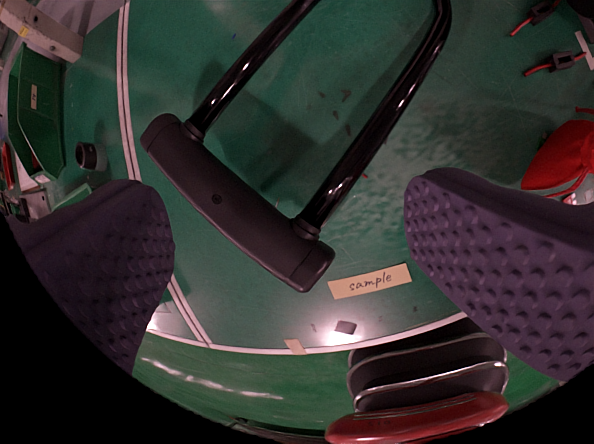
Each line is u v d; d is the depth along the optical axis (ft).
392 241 0.783
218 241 0.811
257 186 0.861
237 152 0.896
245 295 0.746
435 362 0.990
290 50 0.977
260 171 0.874
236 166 0.883
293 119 0.913
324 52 0.965
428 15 0.973
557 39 0.910
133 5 1.124
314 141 0.889
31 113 0.734
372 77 0.930
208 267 0.781
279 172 0.870
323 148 0.881
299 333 0.691
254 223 0.578
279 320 0.711
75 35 1.052
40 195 0.830
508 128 0.846
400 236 0.786
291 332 0.693
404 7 0.988
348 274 0.760
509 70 0.897
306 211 0.634
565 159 0.586
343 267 0.768
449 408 0.482
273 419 1.654
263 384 2.253
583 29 0.910
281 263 0.539
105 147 0.935
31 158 0.799
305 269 0.537
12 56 1.350
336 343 0.671
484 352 0.962
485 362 0.834
